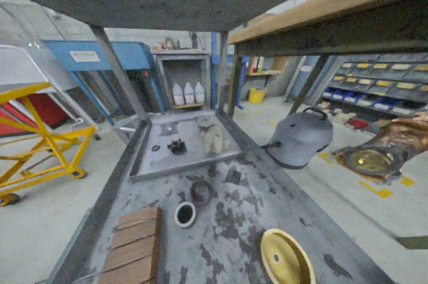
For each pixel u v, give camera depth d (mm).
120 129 810
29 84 728
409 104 1157
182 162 317
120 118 1688
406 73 1047
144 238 169
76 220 608
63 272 141
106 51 314
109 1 169
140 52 1028
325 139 610
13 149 1118
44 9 1033
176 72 1670
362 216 604
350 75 1385
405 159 457
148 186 261
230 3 181
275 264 157
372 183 761
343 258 163
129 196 242
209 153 346
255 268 156
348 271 153
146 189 255
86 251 171
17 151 1091
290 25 235
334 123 1462
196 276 151
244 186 257
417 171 835
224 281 148
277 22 261
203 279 149
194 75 1768
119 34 1265
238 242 179
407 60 1029
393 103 1243
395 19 142
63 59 924
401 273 444
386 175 500
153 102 1866
